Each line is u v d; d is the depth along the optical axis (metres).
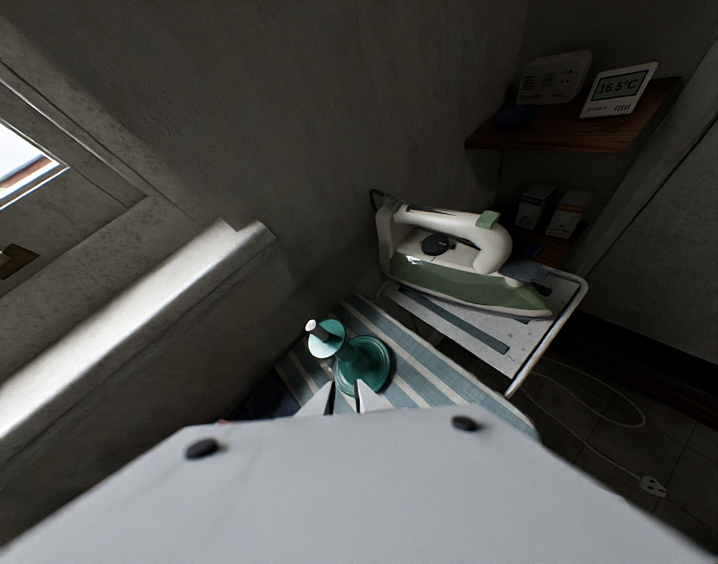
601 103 0.365
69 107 0.225
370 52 0.288
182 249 0.327
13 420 0.218
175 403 0.355
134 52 0.176
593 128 0.372
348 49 0.270
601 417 0.815
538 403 0.903
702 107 0.368
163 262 0.324
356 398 0.113
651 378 0.772
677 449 0.711
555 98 0.447
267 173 0.279
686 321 0.630
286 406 0.338
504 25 0.416
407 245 0.359
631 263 0.624
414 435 0.051
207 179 0.244
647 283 0.631
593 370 0.899
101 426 0.299
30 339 0.287
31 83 0.207
